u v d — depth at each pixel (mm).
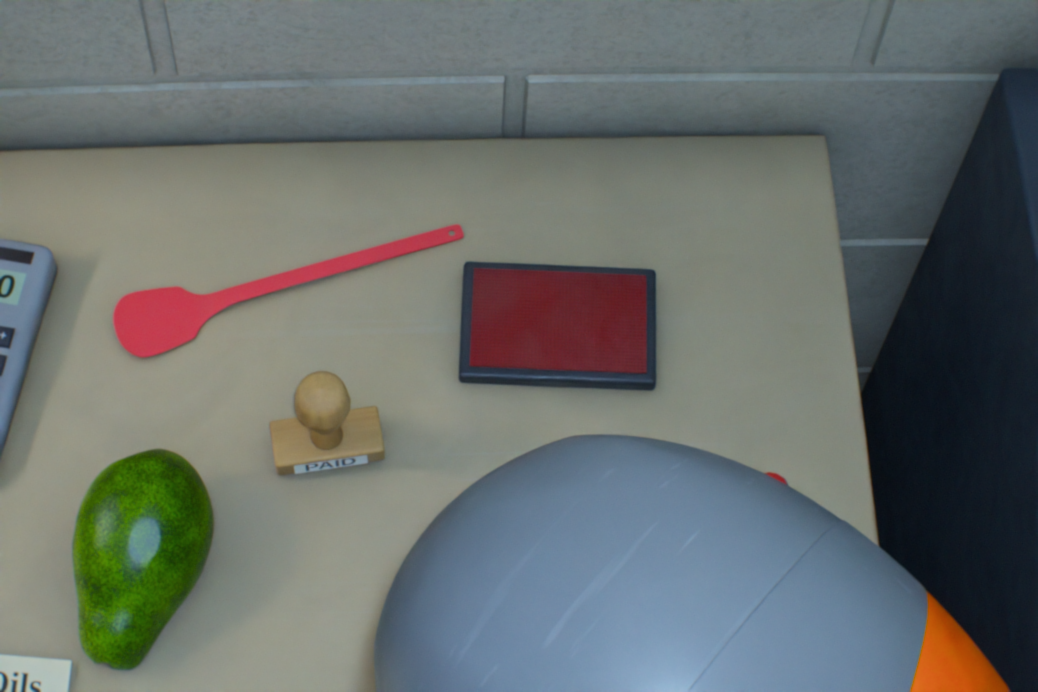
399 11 1078
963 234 1225
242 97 1145
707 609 594
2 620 1043
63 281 1136
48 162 1171
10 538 1064
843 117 1192
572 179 1179
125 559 1015
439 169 1178
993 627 1171
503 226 1163
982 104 1184
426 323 1133
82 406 1101
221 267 1144
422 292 1141
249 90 1139
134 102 1144
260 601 1055
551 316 1124
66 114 1151
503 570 619
